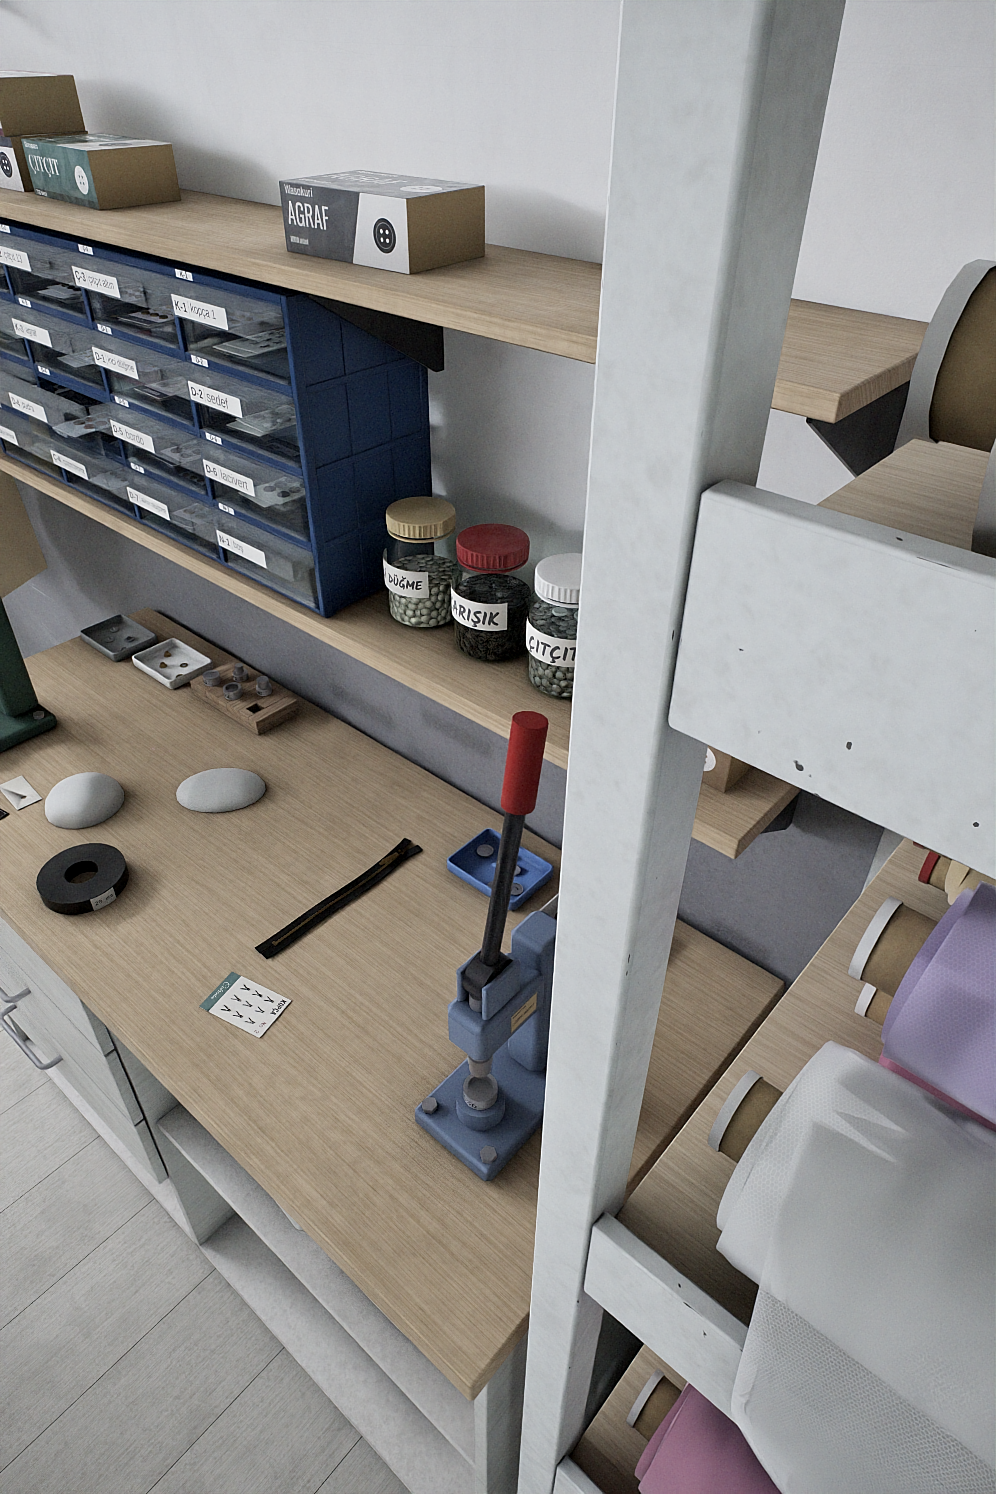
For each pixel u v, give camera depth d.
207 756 1.387
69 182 1.023
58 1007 1.286
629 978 0.347
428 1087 0.963
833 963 0.628
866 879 0.890
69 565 1.922
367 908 1.155
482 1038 0.804
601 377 0.231
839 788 0.241
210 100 1.042
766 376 0.231
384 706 1.386
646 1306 0.463
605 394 0.232
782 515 0.217
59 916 1.139
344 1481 1.418
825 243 0.694
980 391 0.226
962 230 0.634
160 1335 1.572
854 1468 0.402
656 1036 1.014
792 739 0.244
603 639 0.272
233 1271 1.560
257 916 1.143
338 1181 0.885
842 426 0.630
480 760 1.290
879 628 0.213
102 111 1.174
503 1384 0.873
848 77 0.636
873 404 0.657
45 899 1.137
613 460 0.240
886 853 0.857
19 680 1.394
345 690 1.438
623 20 0.189
